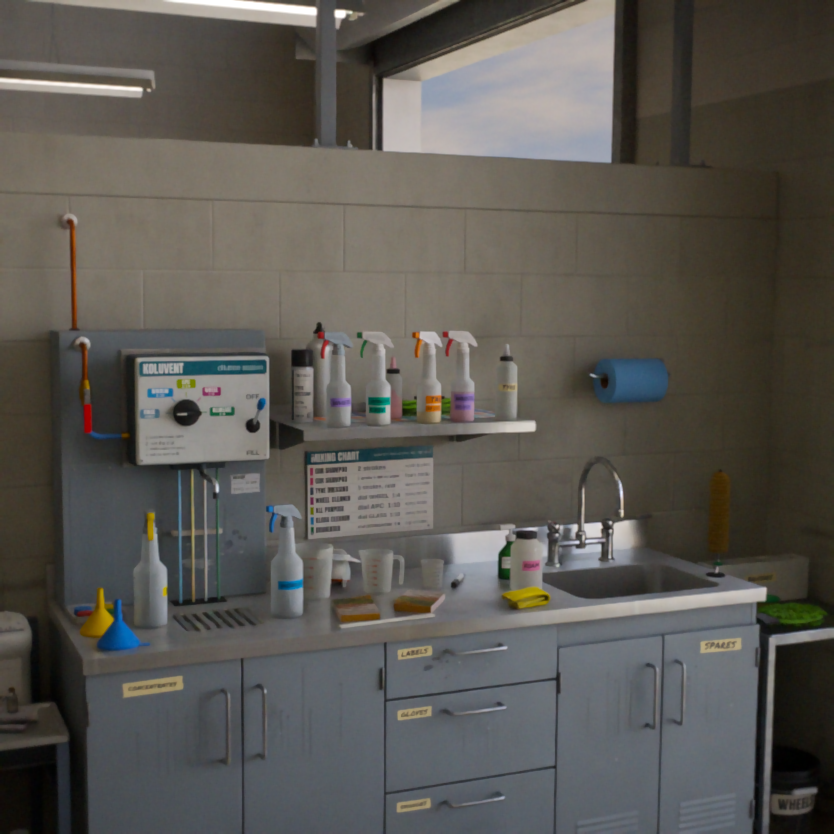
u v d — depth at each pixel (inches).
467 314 162.35
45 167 140.49
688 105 175.73
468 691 138.63
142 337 139.31
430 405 144.39
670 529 177.79
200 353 140.11
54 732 124.27
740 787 154.56
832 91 169.07
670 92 202.36
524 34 254.80
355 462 157.96
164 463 137.13
